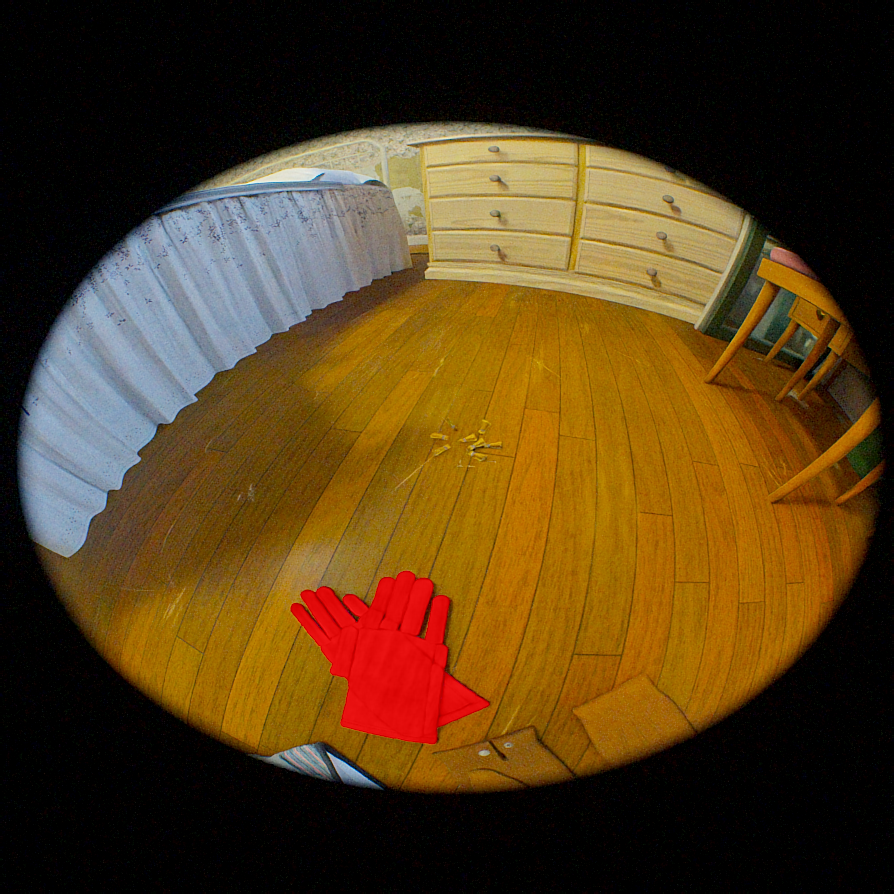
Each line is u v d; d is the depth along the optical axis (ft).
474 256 3.178
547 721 0.584
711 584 0.866
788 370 2.137
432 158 1.769
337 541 1.113
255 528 1.148
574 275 2.951
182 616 0.821
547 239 2.602
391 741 0.539
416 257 5.556
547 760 0.424
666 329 2.488
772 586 0.779
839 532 0.837
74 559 0.893
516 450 1.397
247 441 1.520
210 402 1.838
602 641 0.789
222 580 0.967
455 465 1.351
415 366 1.919
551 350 2.038
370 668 0.728
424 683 0.693
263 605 0.909
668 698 0.540
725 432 1.439
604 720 0.525
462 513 1.187
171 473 1.379
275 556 1.060
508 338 2.174
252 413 1.692
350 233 2.772
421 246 5.957
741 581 0.841
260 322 2.310
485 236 2.830
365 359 2.028
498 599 0.941
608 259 2.546
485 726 0.590
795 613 0.636
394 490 1.272
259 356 2.265
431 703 0.637
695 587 0.872
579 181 1.677
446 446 1.403
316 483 1.308
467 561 1.048
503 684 0.712
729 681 0.524
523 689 0.691
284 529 1.148
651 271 2.369
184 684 0.577
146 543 1.054
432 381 1.790
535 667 0.749
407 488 1.277
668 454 1.343
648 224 1.873
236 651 0.753
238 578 0.981
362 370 1.925
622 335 2.284
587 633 0.819
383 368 1.924
